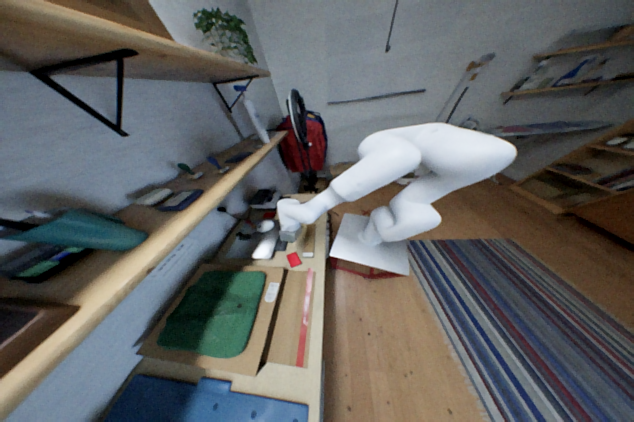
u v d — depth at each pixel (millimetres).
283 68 1274
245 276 460
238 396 332
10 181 247
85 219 201
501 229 1420
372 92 1377
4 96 244
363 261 596
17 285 221
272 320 444
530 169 1846
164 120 476
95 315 178
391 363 826
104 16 194
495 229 1427
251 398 327
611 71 1169
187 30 558
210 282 478
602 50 1074
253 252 613
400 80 1284
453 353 828
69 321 171
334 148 2002
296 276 542
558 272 1081
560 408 661
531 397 691
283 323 434
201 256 600
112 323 357
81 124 318
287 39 1119
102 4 193
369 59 1177
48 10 151
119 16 209
